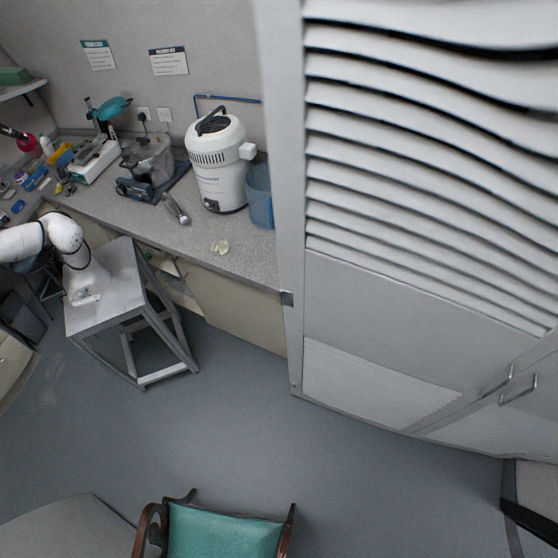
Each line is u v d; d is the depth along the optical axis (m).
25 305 1.744
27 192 1.531
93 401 1.733
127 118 1.519
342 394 1.309
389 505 1.336
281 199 0.558
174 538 0.941
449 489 1.328
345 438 1.600
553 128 0.251
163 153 1.239
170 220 1.258
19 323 1.709
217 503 1.410
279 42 0.320
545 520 1.072
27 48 1.348
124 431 1.637
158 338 1.971
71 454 1.511
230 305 1.468
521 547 1.185
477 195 0.375
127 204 1.334
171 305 1.844
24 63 1.452
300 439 1.615
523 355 0.555
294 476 1.499
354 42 0.287
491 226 0.398
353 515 1.329
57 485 1.406
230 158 1.044
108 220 1.292
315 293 0.754
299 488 1.457
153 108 1.391
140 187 1.248
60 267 2.333
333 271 0.656
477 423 1.001
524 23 0.210
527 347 0.529
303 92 0.373
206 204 1.203
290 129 0.432
